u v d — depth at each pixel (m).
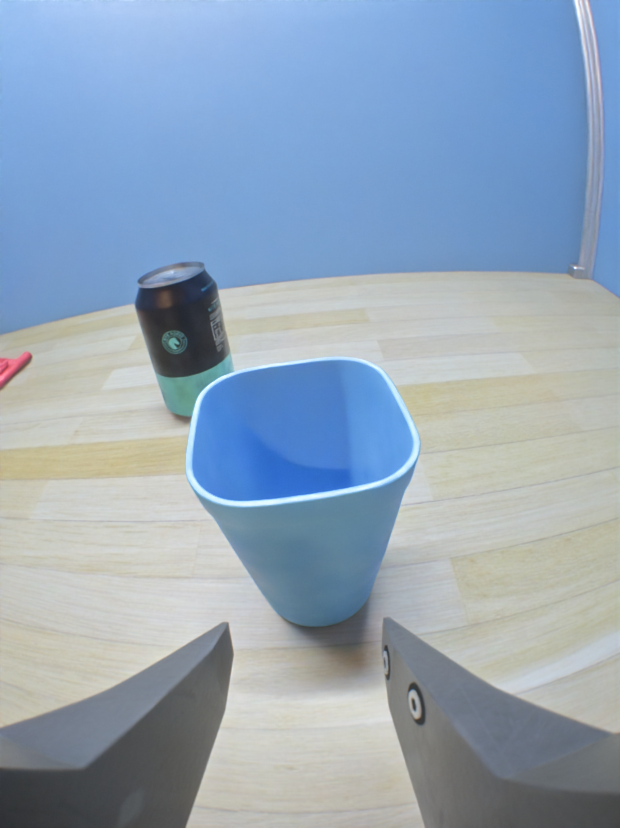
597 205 0.410
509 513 0.194
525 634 0.138
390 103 0.371
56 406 0.328
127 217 0.449
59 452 0.274
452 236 0.474
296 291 0.480
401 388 0.296
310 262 0.499
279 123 0.389
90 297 0.512
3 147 0.358
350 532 0.105
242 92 0.362
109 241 0.466
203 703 0.061
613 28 0.202
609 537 0.166
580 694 0.107
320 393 0.149
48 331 0.497
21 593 0.174
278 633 0.158
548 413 0.254
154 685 0.053
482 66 0.327
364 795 0.095
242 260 0.495
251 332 0.398
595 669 0.114
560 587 0.152
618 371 0.286
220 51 0.326
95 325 0.480
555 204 0.433
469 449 0.237
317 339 0.371
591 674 0.113
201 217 0.457
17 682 0.130
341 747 0.114
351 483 0.167
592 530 0.173
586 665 0.117
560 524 0.181
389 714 0.123
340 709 0.127
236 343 0.382
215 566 0.190
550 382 0.283
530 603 0.150
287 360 0.345
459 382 0.295
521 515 0.191
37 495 0.237
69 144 0.377
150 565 0.191
